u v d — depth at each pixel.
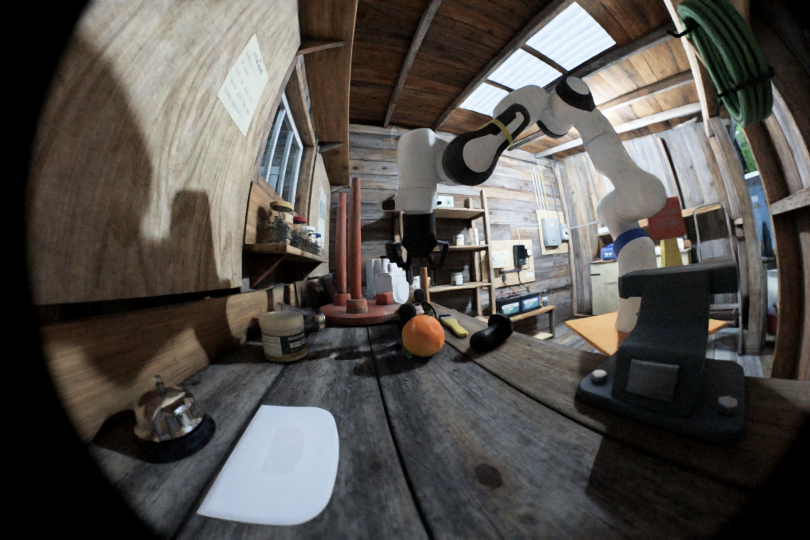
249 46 0.232
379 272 0.950
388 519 0.052
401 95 1.741
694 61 0.442
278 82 0.421
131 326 0.063
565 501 0.050
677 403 0.066
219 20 0.127
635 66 0.885
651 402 0.086
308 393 0.189
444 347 0.375
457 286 1.941
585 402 0.143
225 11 0.128
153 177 0.109
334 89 0.781
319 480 0.071
